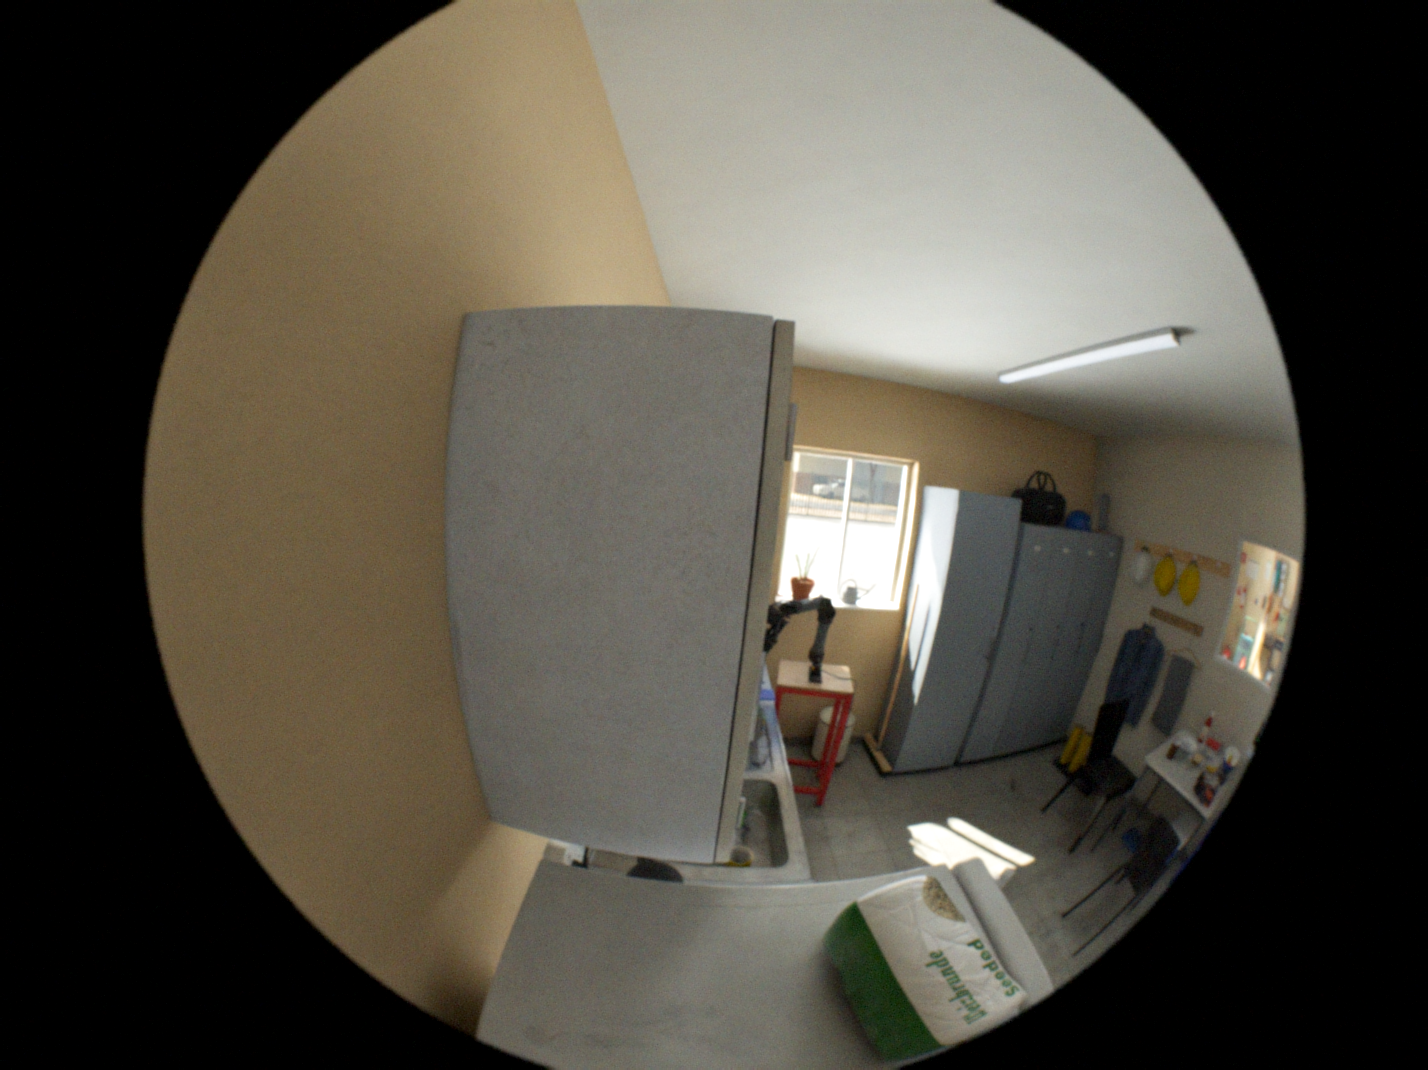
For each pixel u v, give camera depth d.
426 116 0.149
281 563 0.154
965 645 2.264
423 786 0.283
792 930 0.300
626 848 0.408
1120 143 0.174
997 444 2.583
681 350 0.345
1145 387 1.233
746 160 0.679
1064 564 2.214
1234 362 0.457
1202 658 1.160
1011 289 0.982
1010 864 1.342
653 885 0.364
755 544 0.367
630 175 0.736
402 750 0.265
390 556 0.278
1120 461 2.298
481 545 0.362
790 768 2.518
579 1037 0.093
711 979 0.224
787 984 0.215
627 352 0.344
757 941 0.285
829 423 2.562
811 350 2.132
